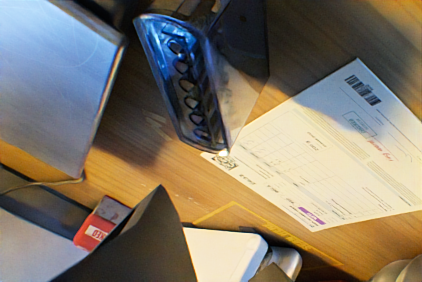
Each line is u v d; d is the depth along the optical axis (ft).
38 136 1.136
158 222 0.209
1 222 2.002
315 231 1.490
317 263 1.798
